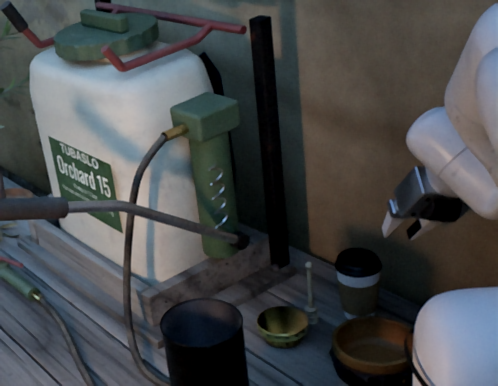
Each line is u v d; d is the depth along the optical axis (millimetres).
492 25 641
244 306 1335
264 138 1284
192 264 1347
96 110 1261
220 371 973
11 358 1343
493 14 645
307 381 1148
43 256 1590
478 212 871
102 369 1268
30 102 2258
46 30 2005
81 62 1331
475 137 757
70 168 1413
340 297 1243
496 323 570
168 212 1288
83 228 1468
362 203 1286
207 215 1267
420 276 1237
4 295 1522
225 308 1029
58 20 1930
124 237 1346
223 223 1265
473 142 765
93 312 1411
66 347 1338
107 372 1259
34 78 1424
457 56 1036
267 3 1300
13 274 1530
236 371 984
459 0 1003
